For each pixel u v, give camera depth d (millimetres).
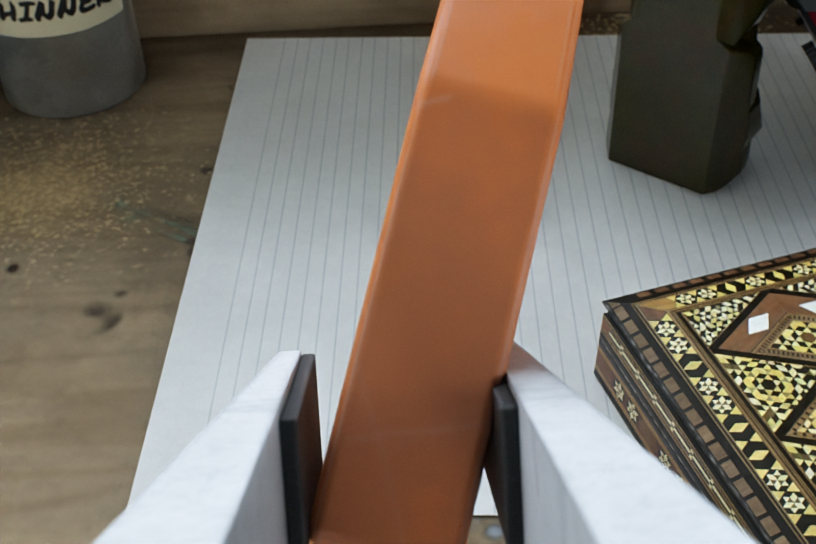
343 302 390
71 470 335
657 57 408
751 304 326
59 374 367
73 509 323
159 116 490
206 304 391
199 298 393
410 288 124
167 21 539
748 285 334
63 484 331
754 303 327
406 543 120
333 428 123
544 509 98
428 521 121
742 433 289
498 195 125
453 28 132
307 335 377
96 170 459
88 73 479
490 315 124
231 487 87
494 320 123
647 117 427
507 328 124
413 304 124
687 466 304
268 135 474
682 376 307
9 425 350
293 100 496
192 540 76
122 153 468
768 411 294
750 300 328
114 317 387
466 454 121
